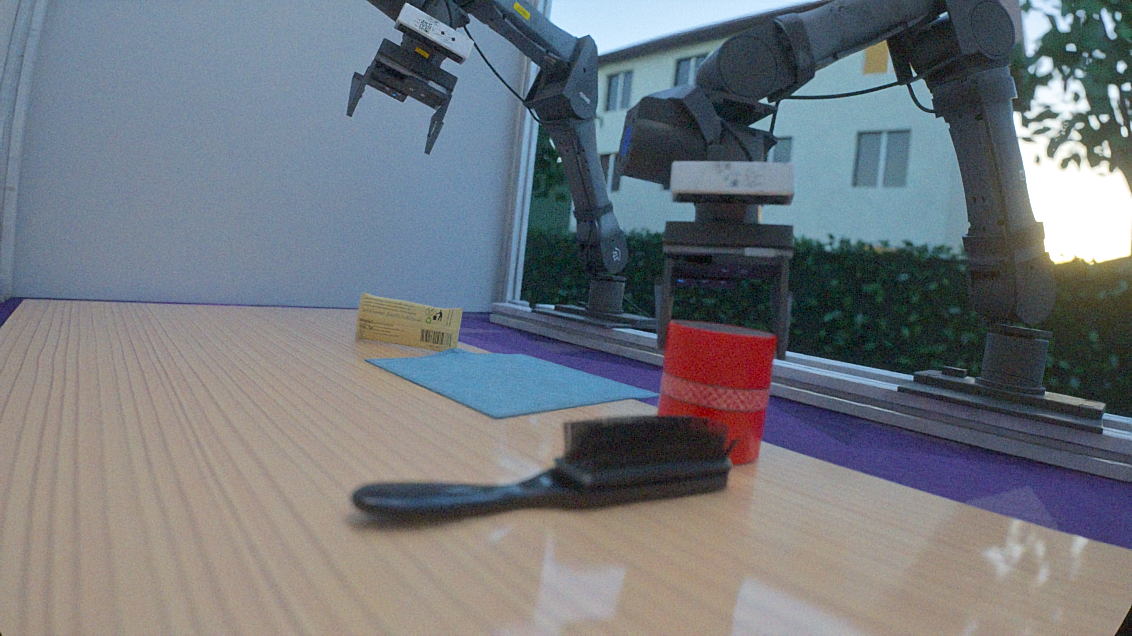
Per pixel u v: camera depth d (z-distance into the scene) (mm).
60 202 749
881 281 5065
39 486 224
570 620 196
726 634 194
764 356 387
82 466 254
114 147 789
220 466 285
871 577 242
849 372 714
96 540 195
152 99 815
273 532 228
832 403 617
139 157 815
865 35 470
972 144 511
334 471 302
